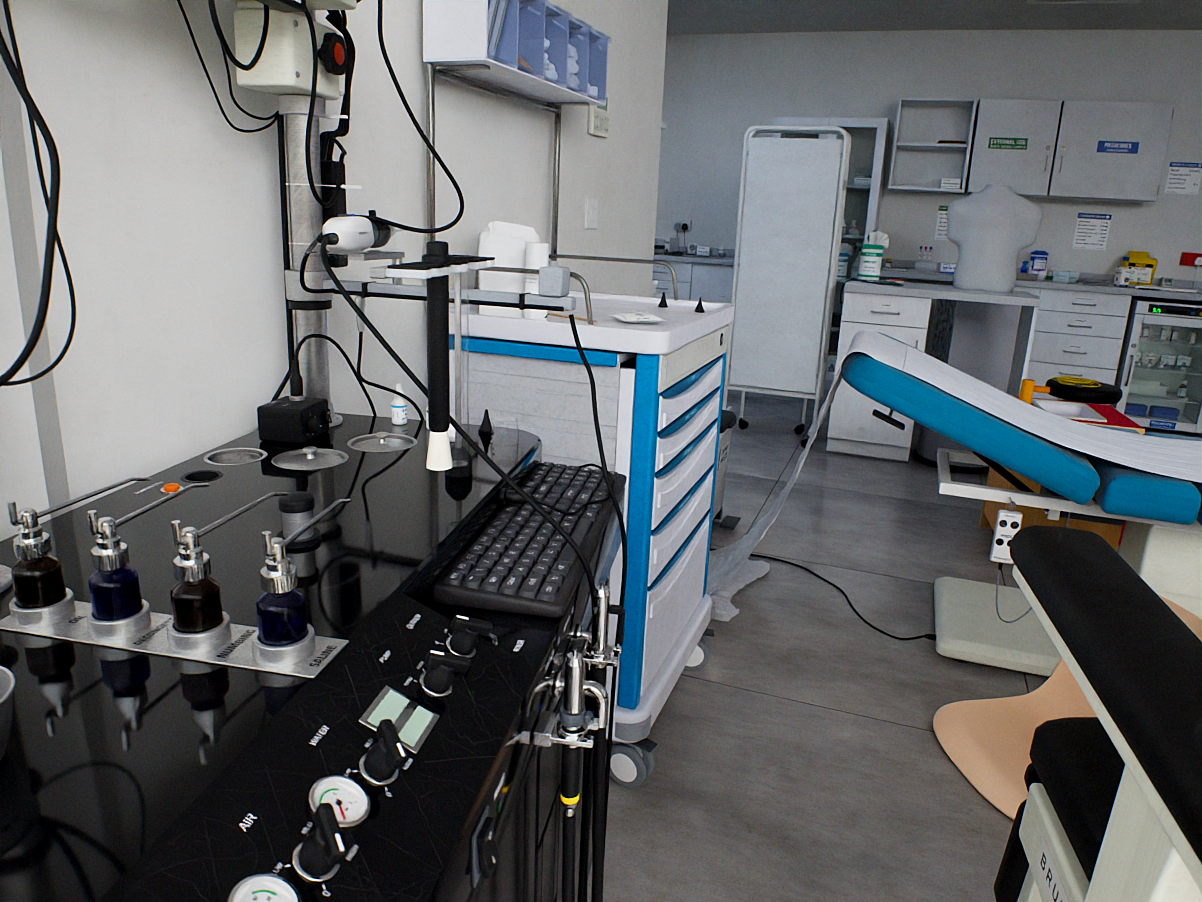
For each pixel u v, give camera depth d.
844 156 4.186
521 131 1.935
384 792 0.516
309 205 1.135
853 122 5.523
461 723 0.605
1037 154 5.294
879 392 2.099
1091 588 0.513
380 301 1.514
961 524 3.412
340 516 0.872
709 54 6.168
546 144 2.069
